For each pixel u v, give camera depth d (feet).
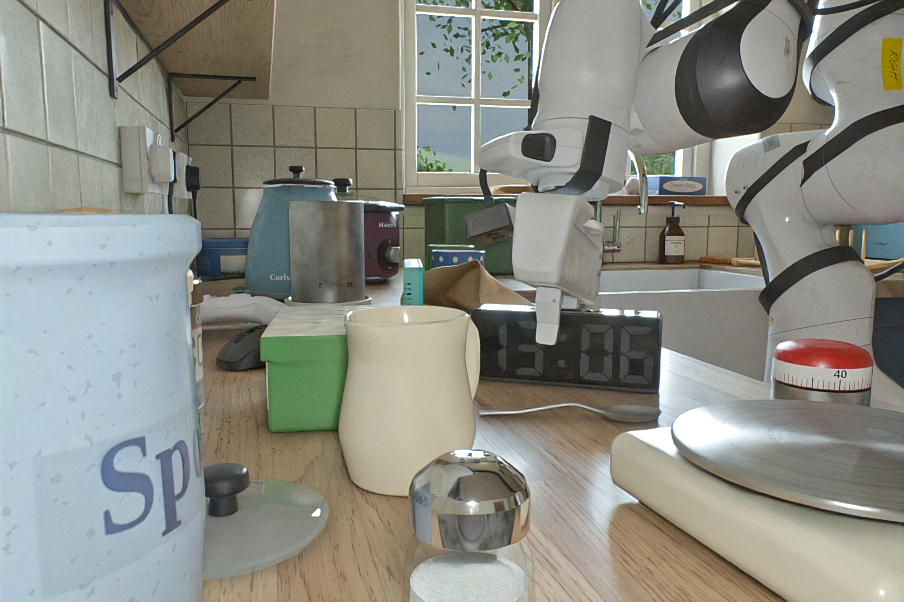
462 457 0.637
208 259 5.380
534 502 1.252
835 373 1.564
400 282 5.053
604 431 1.655
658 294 4.768
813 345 1.624
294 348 1.599
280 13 5.916
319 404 1.633
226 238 5.827
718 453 1.039
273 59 5.947
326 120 6.085
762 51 1.853
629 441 1.233
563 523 1.169
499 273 5.605
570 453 1.505
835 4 2.716
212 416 1.771
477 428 1.675
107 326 0.587
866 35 2.621
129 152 3.068
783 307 2.790
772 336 2.863
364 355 1.257
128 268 0.594
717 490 1.021
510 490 0.613
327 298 3.019
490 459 0.636
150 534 0.632
